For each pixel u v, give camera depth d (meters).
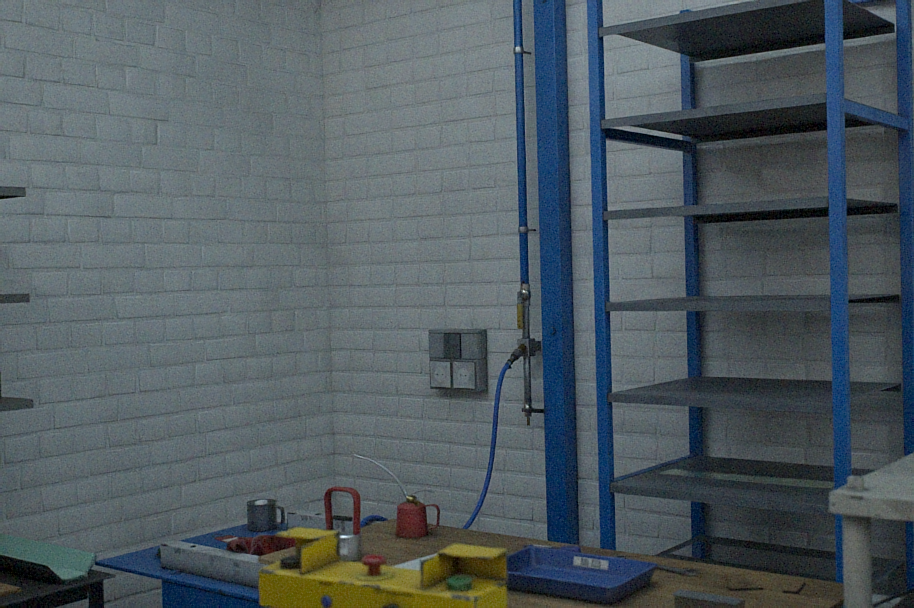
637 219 3.336
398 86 3.882
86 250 3.316
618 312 3.385
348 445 4.080
